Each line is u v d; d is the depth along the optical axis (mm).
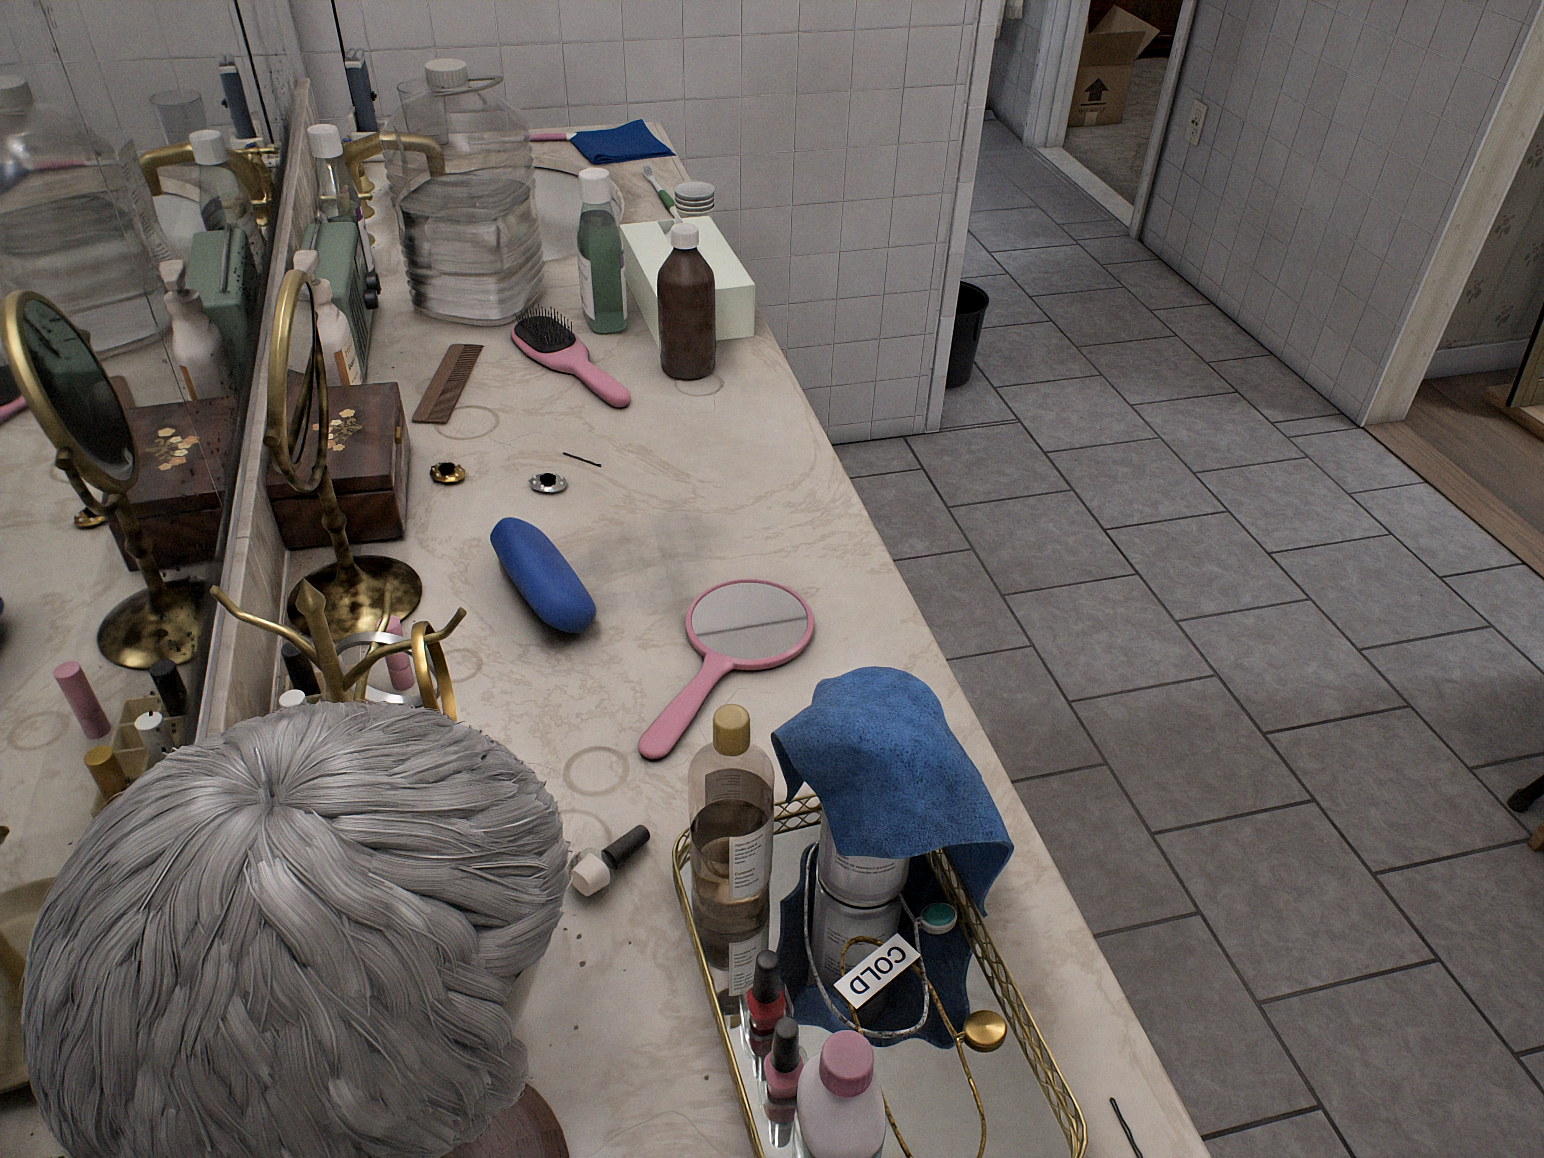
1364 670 2237
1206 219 3395
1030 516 2590
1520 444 2868
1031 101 4284
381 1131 424
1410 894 1845
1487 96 2425
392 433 1123
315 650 643
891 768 695
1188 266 3512
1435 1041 1656
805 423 1305
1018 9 4254
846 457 2751
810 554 1124
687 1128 698
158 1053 394
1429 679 2222
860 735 696
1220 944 1768
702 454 1252
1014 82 4427
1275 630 2318
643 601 1065
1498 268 2934
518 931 449
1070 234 3775
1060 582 2416
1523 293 3010
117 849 414
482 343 1425
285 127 1601
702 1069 726
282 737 444
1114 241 3741
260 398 1127
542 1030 744
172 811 415
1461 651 2286
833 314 2561
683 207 1604
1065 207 3946
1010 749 2056
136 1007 395
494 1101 458
